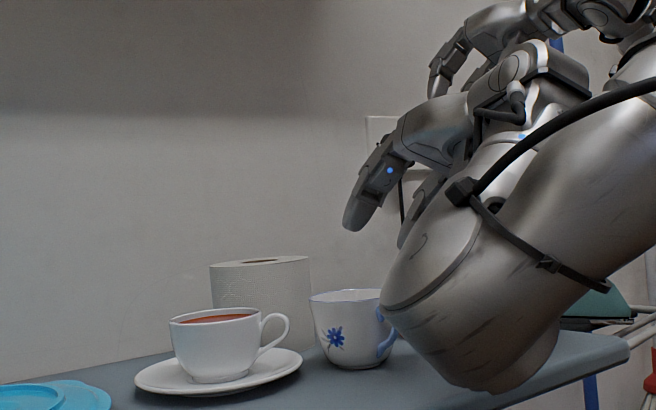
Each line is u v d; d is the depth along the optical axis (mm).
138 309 711
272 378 504
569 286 255
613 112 256
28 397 504
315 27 871
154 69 739
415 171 949
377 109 923
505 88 396
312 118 859
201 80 771
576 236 250
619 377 1224
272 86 827
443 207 317
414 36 974
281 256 743
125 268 706
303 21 860
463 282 262
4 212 641
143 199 722
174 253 739
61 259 669
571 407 1135
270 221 813
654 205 248
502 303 255
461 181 305
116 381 594
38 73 667
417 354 601
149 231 724
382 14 940
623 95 230
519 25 676
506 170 326
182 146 752
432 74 728
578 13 630
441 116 453
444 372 285
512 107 371
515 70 392
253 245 797
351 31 905
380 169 507
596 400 1055
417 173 959
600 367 556
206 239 762
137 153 721
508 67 398
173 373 575
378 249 908
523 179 278
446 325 264
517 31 681
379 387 501
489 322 257
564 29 664
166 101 744
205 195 765
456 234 284
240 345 527
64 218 673
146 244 721
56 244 667
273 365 574
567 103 385
